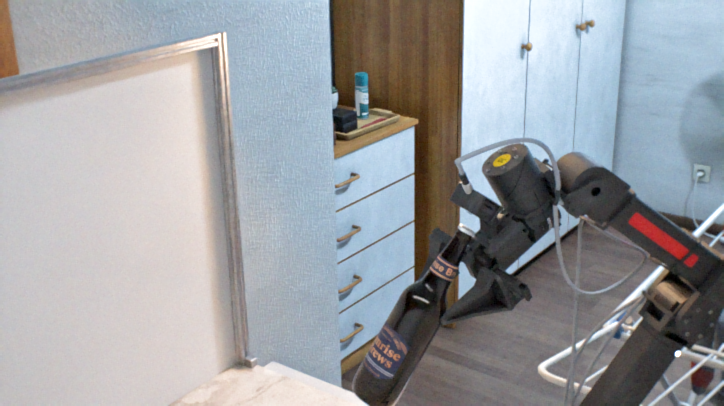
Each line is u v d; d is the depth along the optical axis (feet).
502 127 11.510
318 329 7.674
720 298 3.857
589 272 13.164
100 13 5.273
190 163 5.053
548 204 3.576
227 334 5.601
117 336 4.869
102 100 4.479
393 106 11.190
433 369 10.787
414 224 11.553
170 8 5.684
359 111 10.645
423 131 11.025
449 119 10.740
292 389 5.429
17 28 4.868
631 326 5.958
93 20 5.244
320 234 7.425
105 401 4.892
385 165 10.415
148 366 5.102
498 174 3.490
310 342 7.619
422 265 11.677
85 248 4.576
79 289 4.597
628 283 12.807
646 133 14.529
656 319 3.989
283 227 7.022
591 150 14.073
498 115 11.357
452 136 10.787
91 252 4.612
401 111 11.138
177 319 5.216
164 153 4.881
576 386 4.551
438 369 10.785
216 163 5.221
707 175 14.100
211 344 5.499
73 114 4.357
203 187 5.174
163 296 5.088
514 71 11.463
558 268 13.311
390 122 10.490
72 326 4.608
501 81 11.238
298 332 7.455
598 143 14.248
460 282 11.445
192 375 5.415
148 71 4.679
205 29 5.956
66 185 4.406
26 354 4.412
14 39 4.866
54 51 5.078
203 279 5.327
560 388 10.353
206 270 5.332
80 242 4.543
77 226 4.508
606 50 13.744
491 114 11.203
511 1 11.028
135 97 4.644
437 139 10.934
